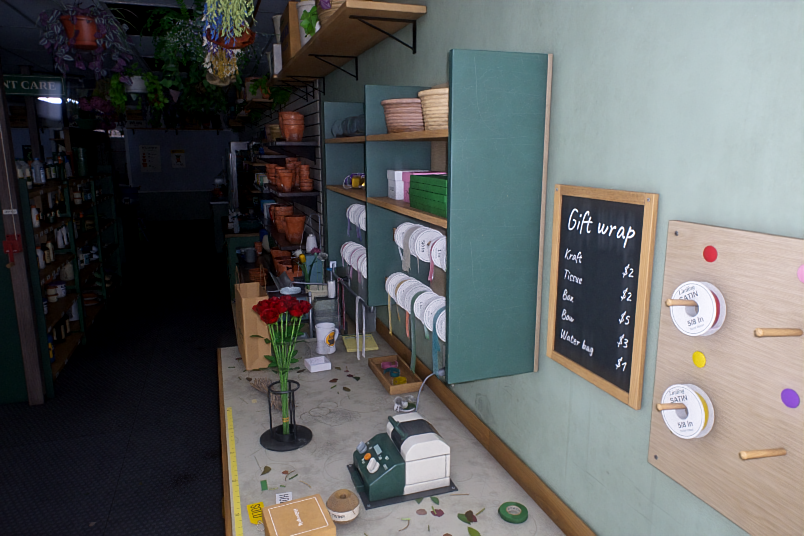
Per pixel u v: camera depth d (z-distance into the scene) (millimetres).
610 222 1094
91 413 3906
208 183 13782
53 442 3524
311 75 3535
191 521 2771
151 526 2737
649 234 991
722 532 906
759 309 797
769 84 781
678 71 927
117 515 2820
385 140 1708
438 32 1844
